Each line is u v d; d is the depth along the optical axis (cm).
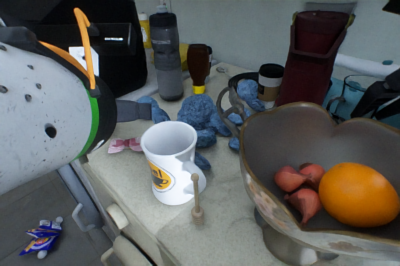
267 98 58.6
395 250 17.8
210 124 53.5
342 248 19.4
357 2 55.7
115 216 44.3
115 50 27.4
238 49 86.7
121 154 49.9
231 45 88.1
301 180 30.1
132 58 66.9
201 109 53.4
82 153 21.3
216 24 88.5
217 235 34.6
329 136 33.8
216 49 94.4
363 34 57.3
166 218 37.2
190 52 62.3
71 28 26.8
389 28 54.4
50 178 175.6
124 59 65.2
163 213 38.0
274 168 34.8
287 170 30.7
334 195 24.8
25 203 157.7
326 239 19.4
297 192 29.7
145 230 38.6
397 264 31.1
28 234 139.5
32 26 48.2
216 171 44.6
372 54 57.9
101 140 24.4
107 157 49.3
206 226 35.8
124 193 41.6
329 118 32.8
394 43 54.9
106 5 55.4
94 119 20.4
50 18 48.2
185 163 33.5
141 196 40.9
